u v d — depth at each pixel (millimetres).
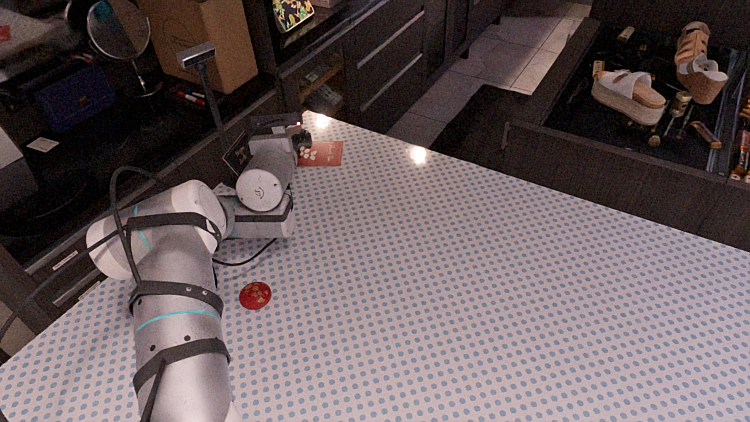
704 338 1097
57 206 1381
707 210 1420
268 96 1936
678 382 1028
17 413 1014
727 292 1180
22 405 1026
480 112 3288
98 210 1450
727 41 1889
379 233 1336
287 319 1153
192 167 1725
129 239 690
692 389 1017
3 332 582
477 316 1147
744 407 990
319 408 1005
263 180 1038
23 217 1353
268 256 1288
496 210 1387
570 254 1271
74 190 1426
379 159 1555
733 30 1858
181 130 1672
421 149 1586
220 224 770
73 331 1144
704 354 1071
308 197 1441
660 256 1260
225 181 1479
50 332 1144
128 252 640
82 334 1138
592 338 1102
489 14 3893
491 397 1013
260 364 1075
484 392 1020
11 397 1038
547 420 979
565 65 1807
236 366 1073
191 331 608
